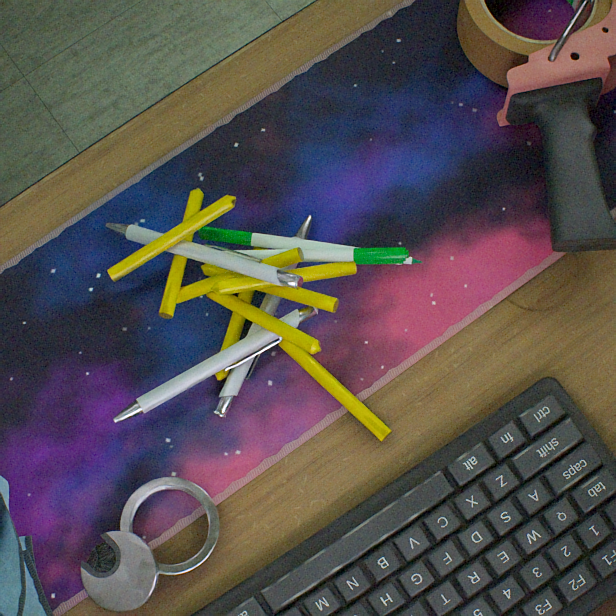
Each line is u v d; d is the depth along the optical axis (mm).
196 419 890
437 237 924
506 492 856
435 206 930
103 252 922
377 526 851
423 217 928
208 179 936
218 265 885
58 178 937
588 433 872
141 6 1802
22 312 909
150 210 930
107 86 1769
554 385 883
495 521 850
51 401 893
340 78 957
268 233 925
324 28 969
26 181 1733
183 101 953
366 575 848
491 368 900
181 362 900
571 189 884
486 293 913
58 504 874
